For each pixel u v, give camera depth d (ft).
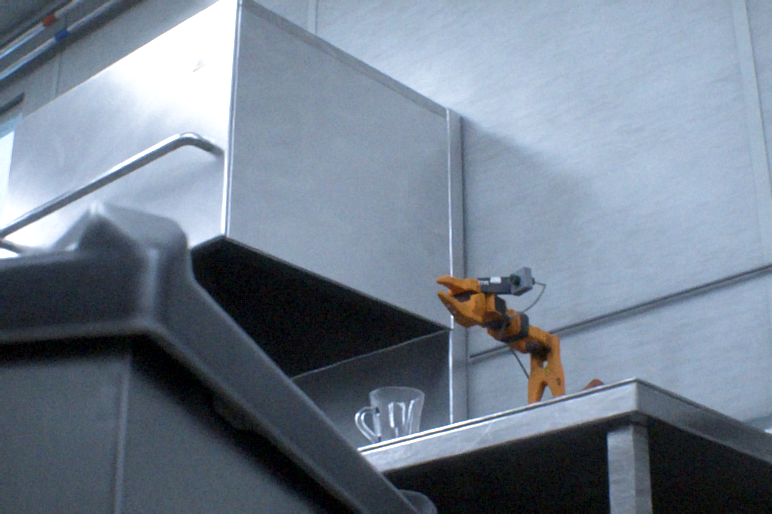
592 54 9.764
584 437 6.116
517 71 10.221
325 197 8.972
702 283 8.574
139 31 14.073
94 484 2.027
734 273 8.433
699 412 6.162
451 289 7.209
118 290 2.068
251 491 2.571
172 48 9.186
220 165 8.412
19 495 2.049
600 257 9.189
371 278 9.094
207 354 2.232
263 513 2.624
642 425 5.959
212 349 2.257
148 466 2.117
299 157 8.889
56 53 15.165
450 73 10.706
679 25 9.297
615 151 9.365
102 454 2.042
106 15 14.655
